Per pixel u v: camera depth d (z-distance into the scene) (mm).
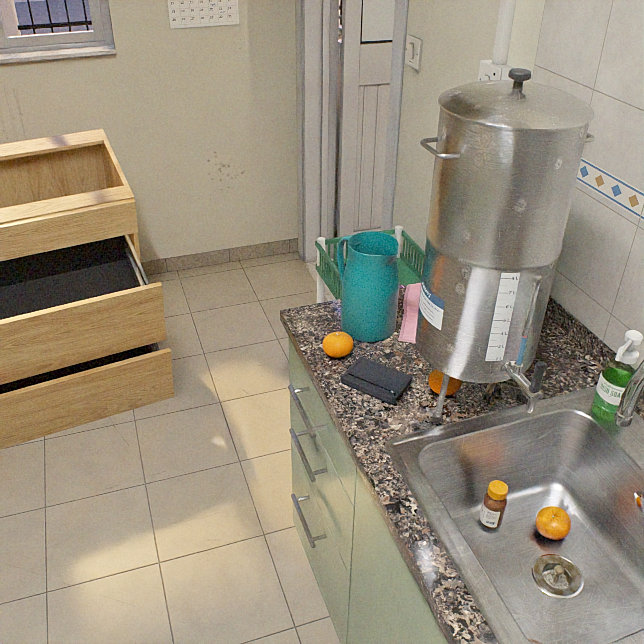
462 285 1071
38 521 2112
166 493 2217
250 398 2618
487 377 1154
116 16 2707
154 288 2234
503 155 932
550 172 947
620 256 1285
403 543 1024
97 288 2491
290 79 3094
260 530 2097
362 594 1380
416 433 1218
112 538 2064
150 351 2664
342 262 1494
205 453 2371
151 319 2333
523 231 994
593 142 1298
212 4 2798
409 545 1020
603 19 1210
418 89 1973
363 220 3433
